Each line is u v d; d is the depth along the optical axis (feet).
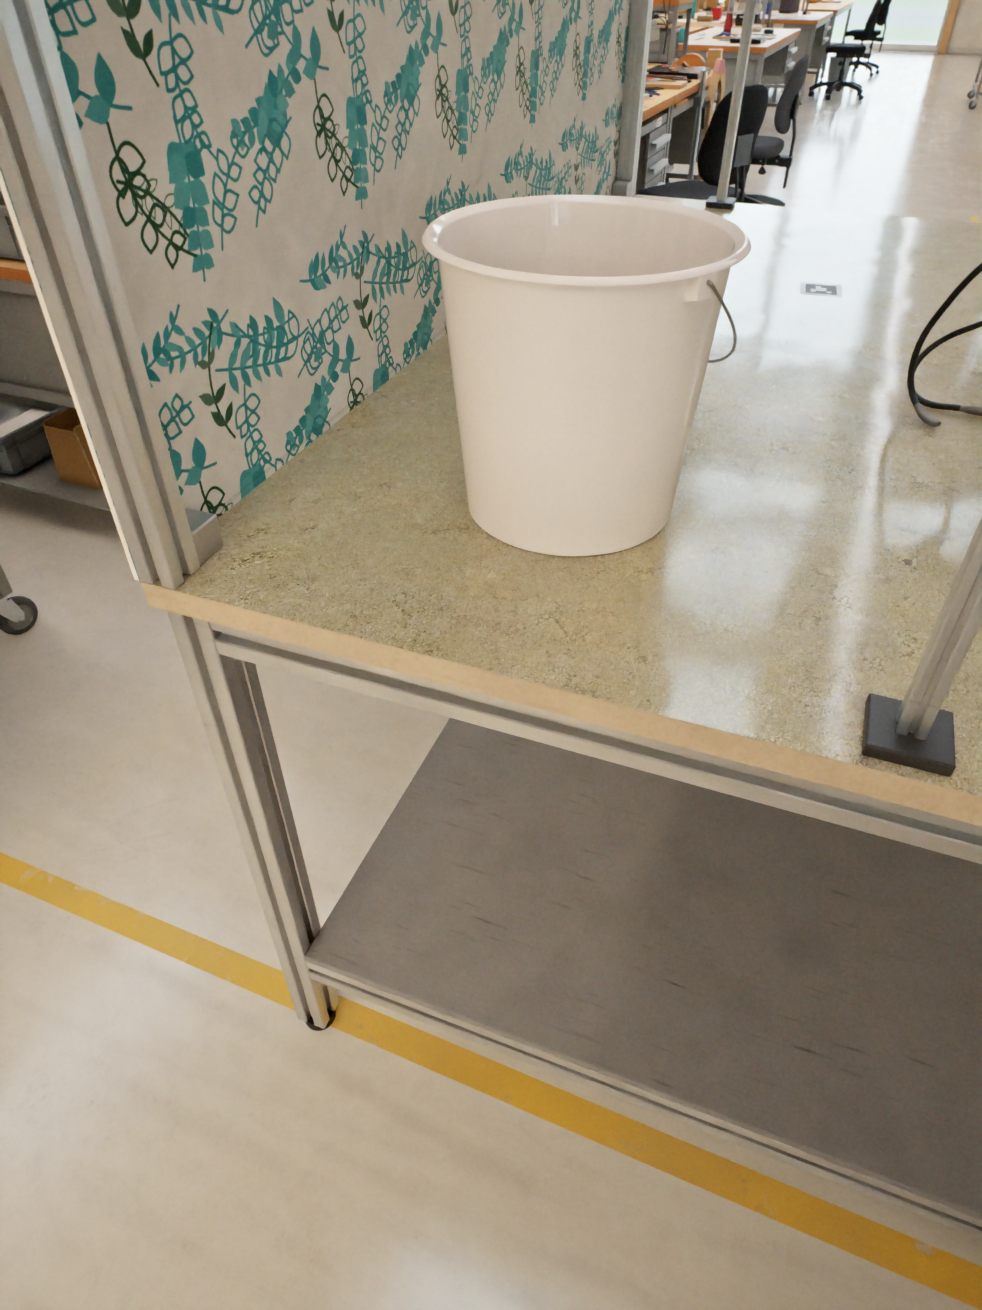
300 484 2.994
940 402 3.540
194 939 4.753
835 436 3.291
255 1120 4.019
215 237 2.496
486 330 2.229
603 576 2.554
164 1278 3.540
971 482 3.006
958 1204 3.076
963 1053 3.497
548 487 2.464
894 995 3.692
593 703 2.152
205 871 5.106
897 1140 3.242
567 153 5.250
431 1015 3.764
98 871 5.106
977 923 3.965
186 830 5.344
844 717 2.084
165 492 2.373
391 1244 3.633
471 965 3.801
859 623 2.376
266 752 3.101
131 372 2.148
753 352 3.981
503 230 2.659
